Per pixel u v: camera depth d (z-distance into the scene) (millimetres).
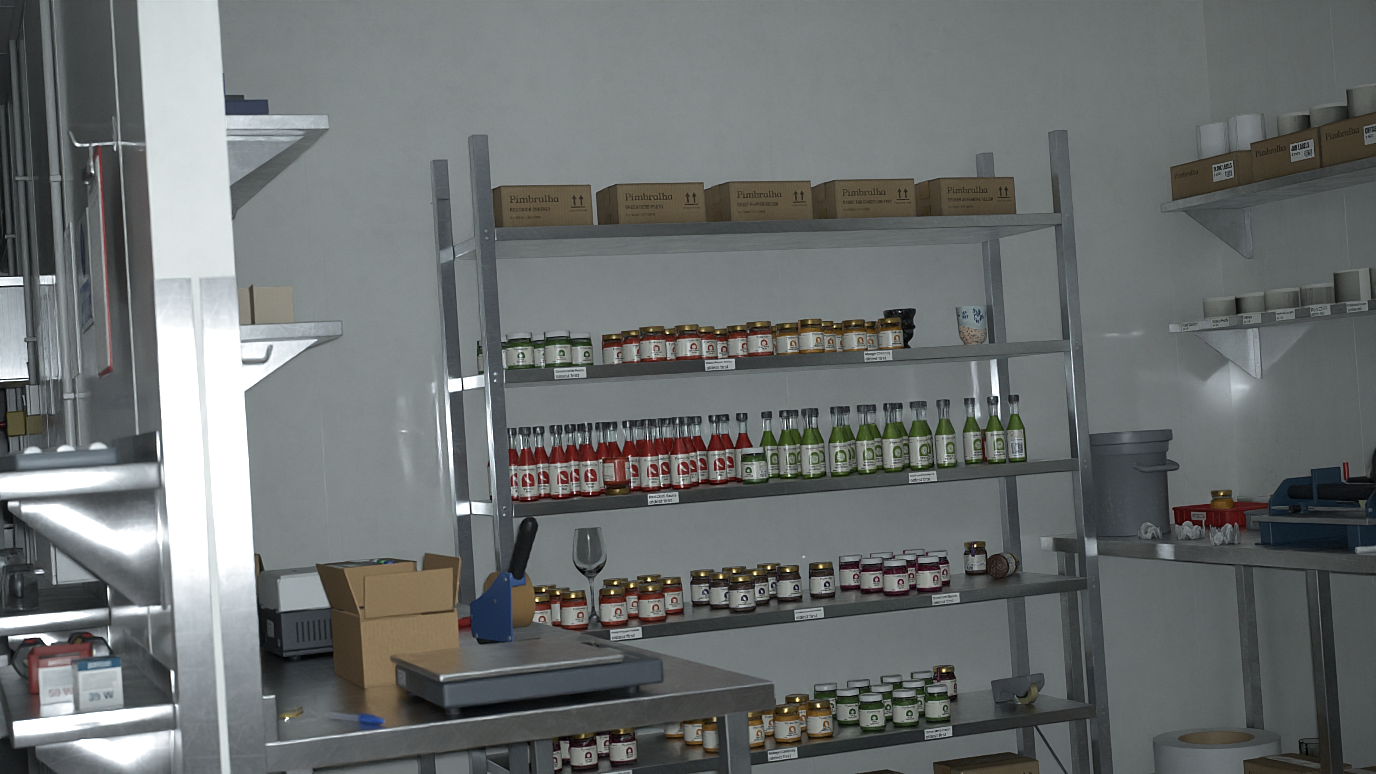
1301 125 4989
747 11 5050
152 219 2436
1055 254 5360
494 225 4491
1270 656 5454
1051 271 5353
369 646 2980
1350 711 5154
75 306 3779
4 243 6846
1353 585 5116
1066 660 5247
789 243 4878
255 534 4530
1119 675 5376
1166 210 5394
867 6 5180
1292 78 5231
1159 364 5469
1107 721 4844
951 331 5230
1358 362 5051
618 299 4885
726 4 5029
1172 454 5472
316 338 3192
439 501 4694
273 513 4547
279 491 4554
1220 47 5513
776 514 5018
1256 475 5468
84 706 2476
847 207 4767
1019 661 5182
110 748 2519
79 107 3427
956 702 5028
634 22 4934
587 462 4433
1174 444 5476
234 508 2455
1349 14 5010
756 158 5041
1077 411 4851
